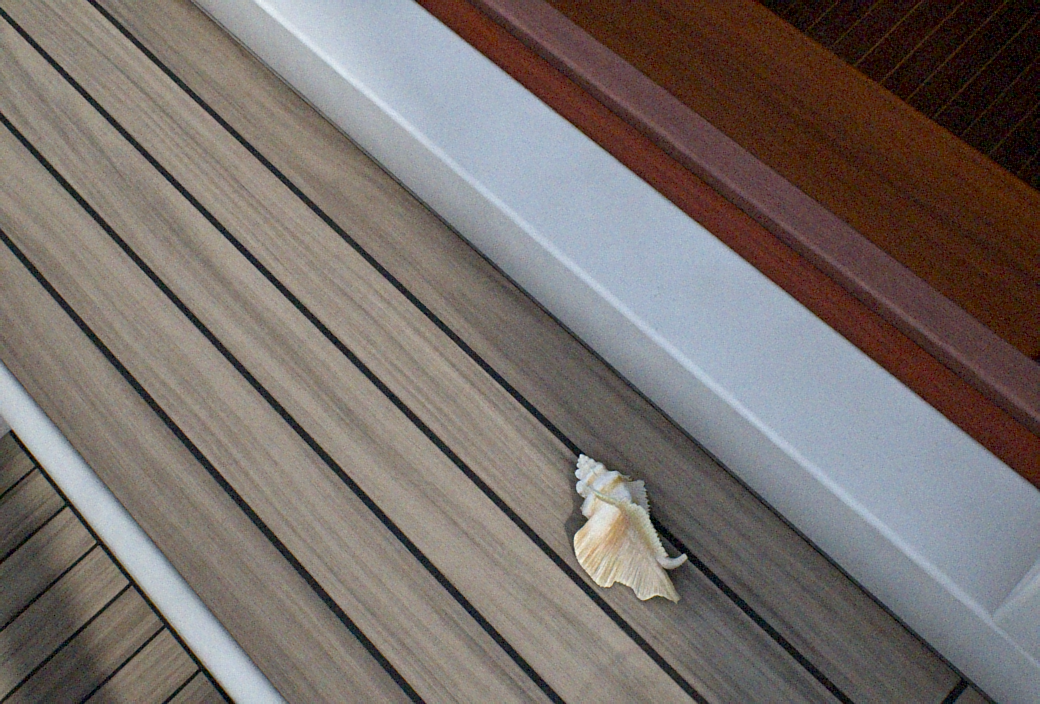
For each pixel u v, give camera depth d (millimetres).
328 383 632
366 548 590
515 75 630
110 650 1025
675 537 580
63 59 750
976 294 757
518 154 602
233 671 568
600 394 616
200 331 654
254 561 592
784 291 555
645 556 565
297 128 710
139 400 638
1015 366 520
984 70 2328
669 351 548
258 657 570
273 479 610
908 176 801
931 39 2372
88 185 704
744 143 824
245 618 579
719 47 863
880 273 546
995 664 502
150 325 658
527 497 594
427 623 570
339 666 565
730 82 848
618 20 882
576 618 565
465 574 579
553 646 560
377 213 678
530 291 638
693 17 877
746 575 568
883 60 2359
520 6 636
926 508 503
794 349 541
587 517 576
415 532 591
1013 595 462
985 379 520
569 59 618
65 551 1069
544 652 559
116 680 1013
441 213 665
